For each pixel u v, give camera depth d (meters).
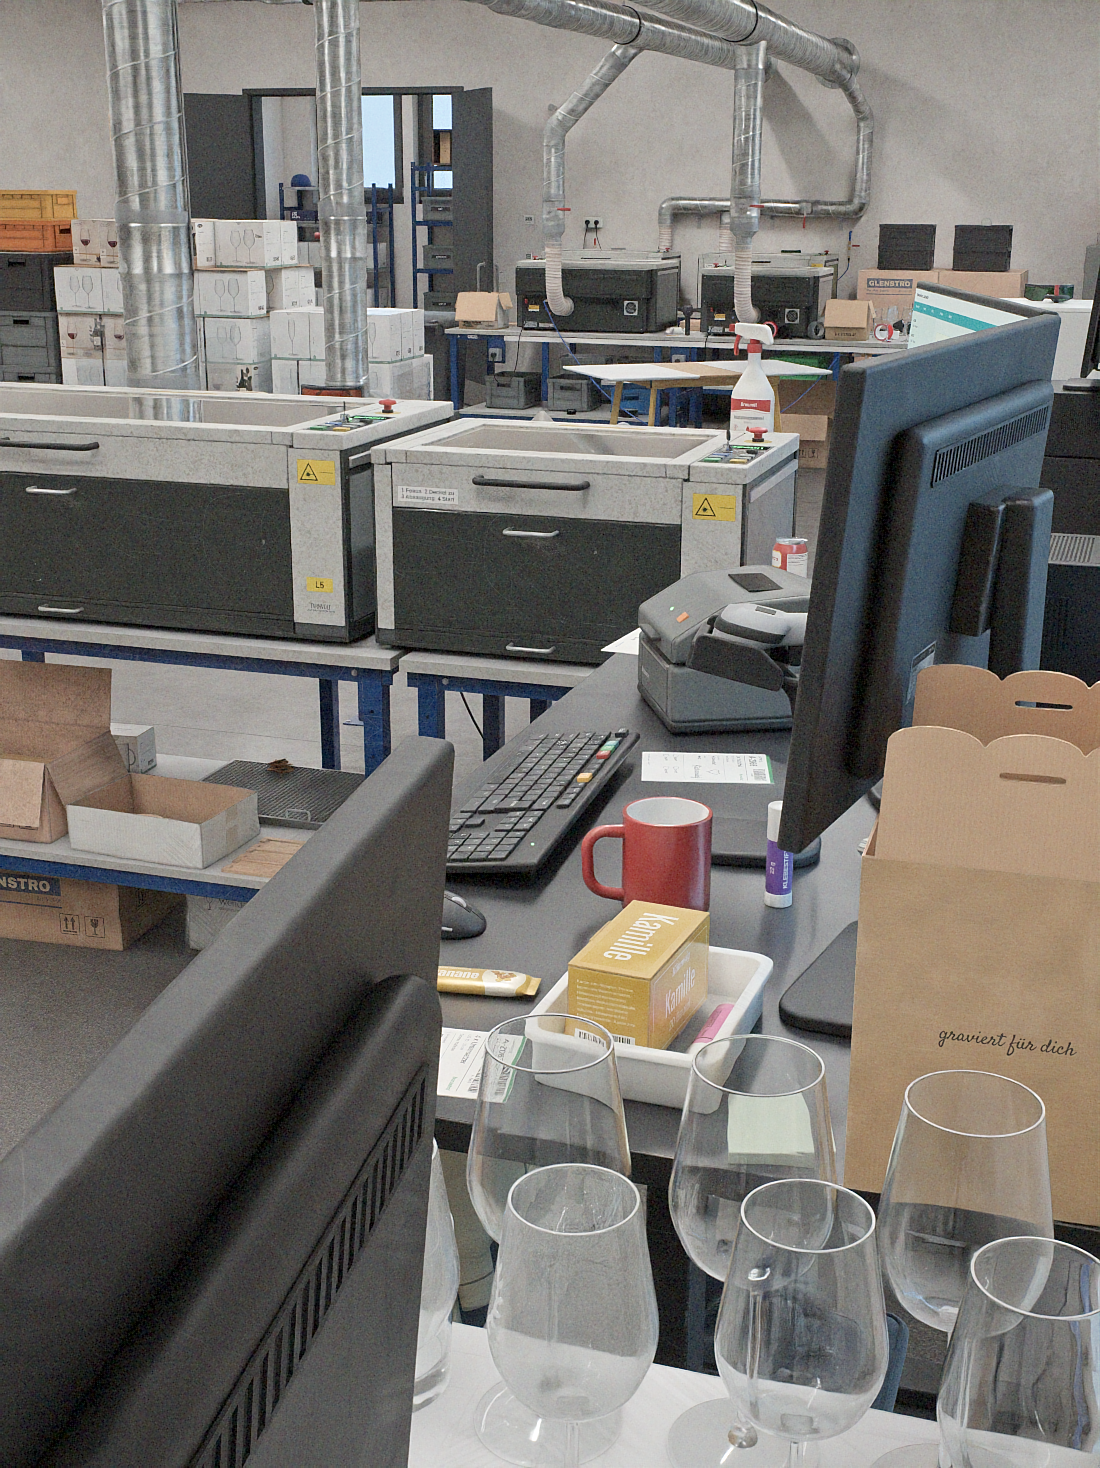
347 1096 0.458
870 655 1.220
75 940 4.362
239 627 3.830
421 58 14.804
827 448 11.894
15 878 4.354
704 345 11.659
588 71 14.412
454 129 14.753
